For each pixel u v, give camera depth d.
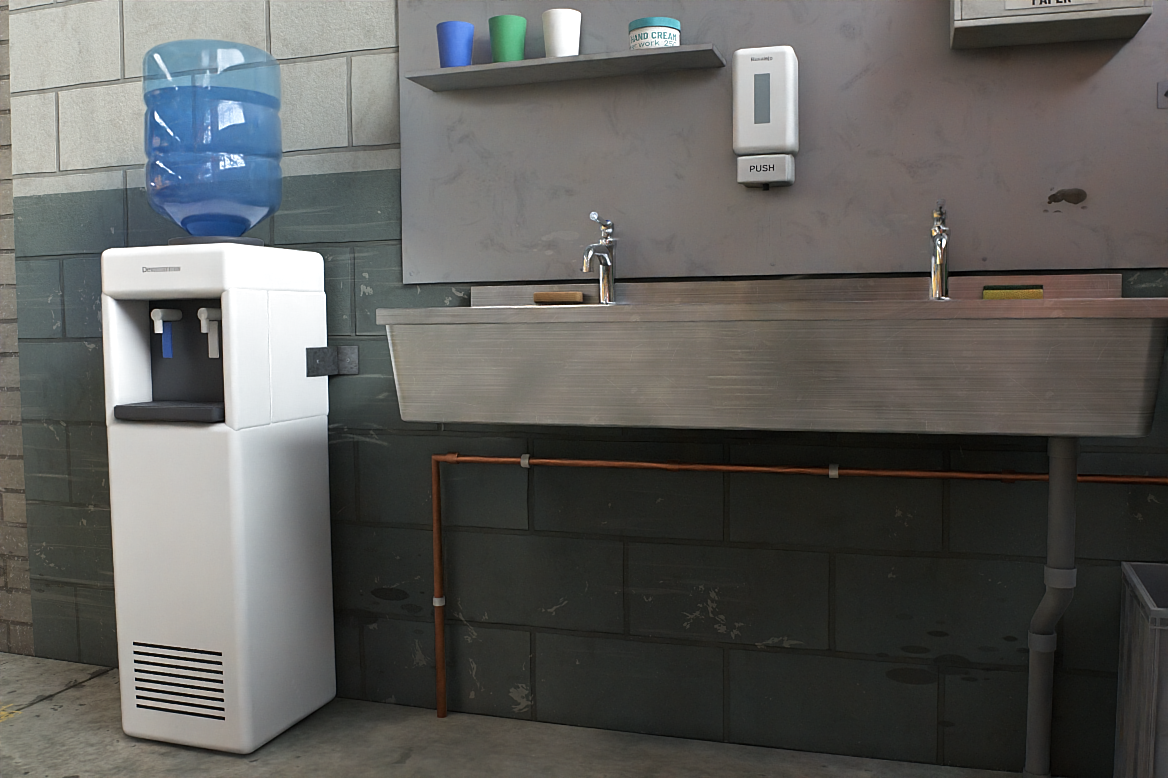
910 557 1.865
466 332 1.670
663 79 1.944
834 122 1.852
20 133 2.439
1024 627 1.811
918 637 1.869
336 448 2.220
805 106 1.866
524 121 2.034
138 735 1.992
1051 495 1.546
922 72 1.800
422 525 2.167
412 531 2.176
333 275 2.195
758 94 1.797
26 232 2.451
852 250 1.857
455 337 1.677
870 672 1.900
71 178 2.399
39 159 2.426
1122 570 1.670
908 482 1.858
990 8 1.627
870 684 1.901
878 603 1.888
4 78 2.445
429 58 2.089
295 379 2.056
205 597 1.916
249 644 1.914
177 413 1.894
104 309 1.952
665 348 1.573
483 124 2.062
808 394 1.518
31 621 2.525
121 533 1.968
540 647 2.102
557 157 2.018
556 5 1.999
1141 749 1.473
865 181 1.842
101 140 2.365
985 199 1.782
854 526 1.893
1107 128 1.714
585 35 1.985
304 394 2.087
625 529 2.030
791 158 1.824
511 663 2.124
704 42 1.915
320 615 2.148
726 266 1.930
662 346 1.573
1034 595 1.803
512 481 2.098
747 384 1.543
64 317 2.430
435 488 2.108
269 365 1.973
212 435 1.887
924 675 1.870
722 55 1.906
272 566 1.984
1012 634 1.818
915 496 1.856
